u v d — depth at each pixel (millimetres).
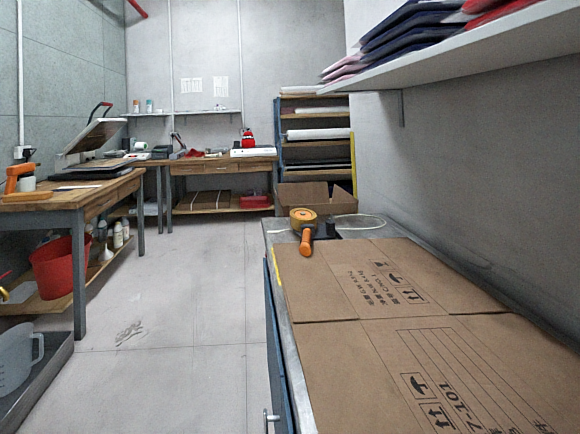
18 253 1454
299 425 306
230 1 2955
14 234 1434
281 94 2664
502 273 526
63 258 1212
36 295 1253
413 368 358
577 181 401
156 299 1395
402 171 846
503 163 515
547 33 285
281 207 1020
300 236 787
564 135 415
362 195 1144
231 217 2537
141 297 1416
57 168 1636
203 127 2907
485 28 293
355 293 515
